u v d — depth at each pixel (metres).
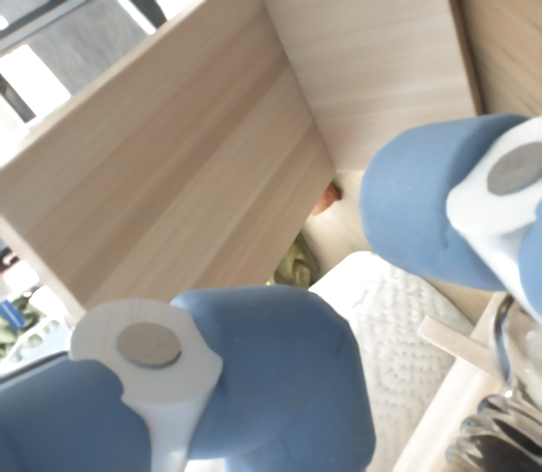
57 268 0.118
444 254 0.062
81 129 0.123
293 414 0.066
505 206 0.052
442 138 0.064
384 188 0.070
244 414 0.062
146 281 0.138
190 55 0.149
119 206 0.131
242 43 0.166
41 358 0.056
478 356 0.181
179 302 0.069
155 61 0.139
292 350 0.066
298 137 0.189
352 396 0.070
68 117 0.120
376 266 0.294
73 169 0.121
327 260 0.374
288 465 0.066
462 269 0.061
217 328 0.063
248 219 0.168
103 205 0.128
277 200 0.180
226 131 0.160
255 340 0.064
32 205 0.114
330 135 0.198
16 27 2.493
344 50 0.172
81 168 0.123
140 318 0.063
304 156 0.192
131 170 0.134
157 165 0.140
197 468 0.246
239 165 0.165
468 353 0.184
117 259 0.131
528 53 0.148
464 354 0.185
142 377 0.056
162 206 0.141
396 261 0.073
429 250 0.064
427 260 0.066
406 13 0.156
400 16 0.157
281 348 0.065
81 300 0.123
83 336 0.058
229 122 0.161
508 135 0.059
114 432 0.051
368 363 0.260
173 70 0.144
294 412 0.066
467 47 0.161
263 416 0.064
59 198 0.119
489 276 0.060
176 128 0.145
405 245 0.068
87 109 0.124
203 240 0.153
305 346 0.067
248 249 0.168
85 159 0.124
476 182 0.058
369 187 0.073
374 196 0.072
